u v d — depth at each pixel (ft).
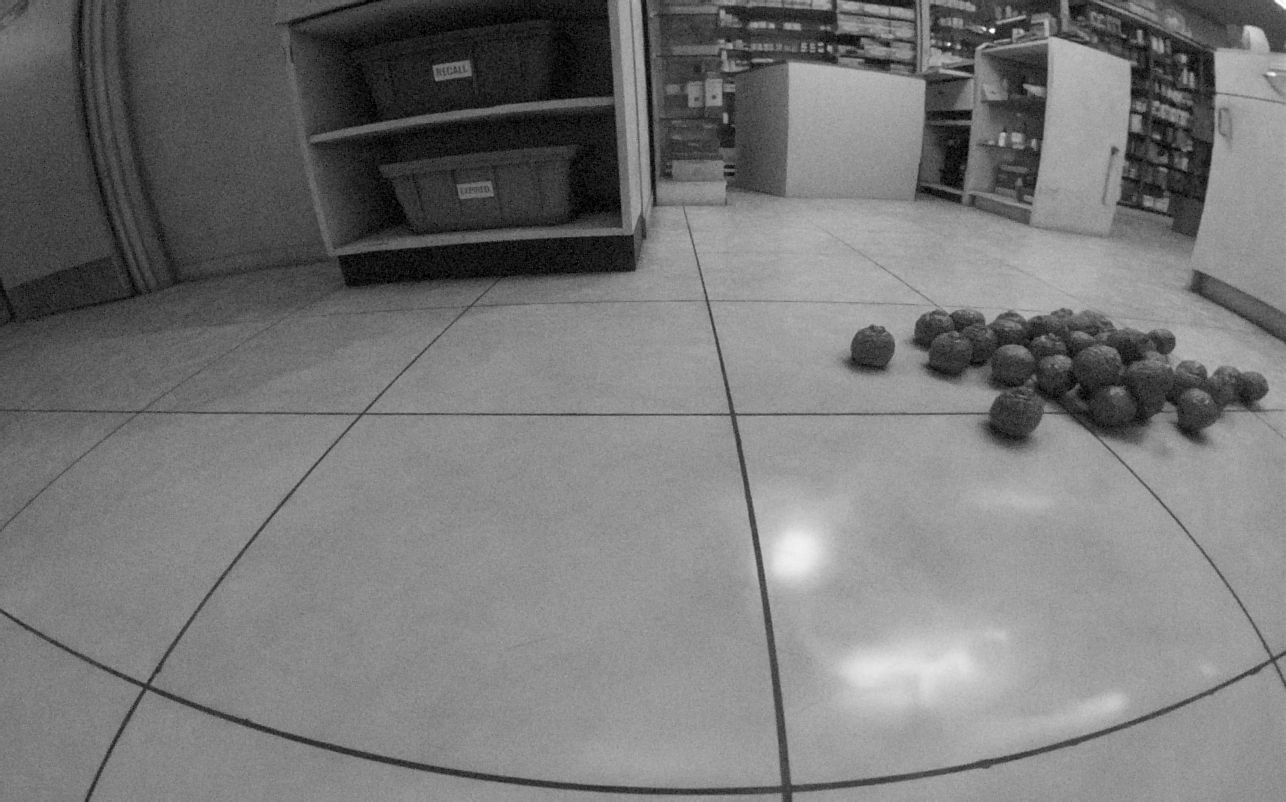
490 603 1.097
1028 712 0.716
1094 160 5.145
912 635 0.941
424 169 3.166
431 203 3.386
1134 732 0.587
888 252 4.027
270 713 0.796
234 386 2.206
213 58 3.395
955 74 6.375
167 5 2.878
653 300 2.934
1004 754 0.648
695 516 1.338
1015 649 0.858
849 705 0.814
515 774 0.726
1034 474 1.371
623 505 1.391
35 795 0.396
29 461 1.630
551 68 2.826
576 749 0.774
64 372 2.664
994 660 0.845
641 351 2.295
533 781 0.714
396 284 3.644
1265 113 1.706
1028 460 1.436
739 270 3.483
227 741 0.715
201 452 1.687
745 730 0.793
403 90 2.850
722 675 0.908
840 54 9.509
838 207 6.576
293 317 3.130
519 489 1.469
